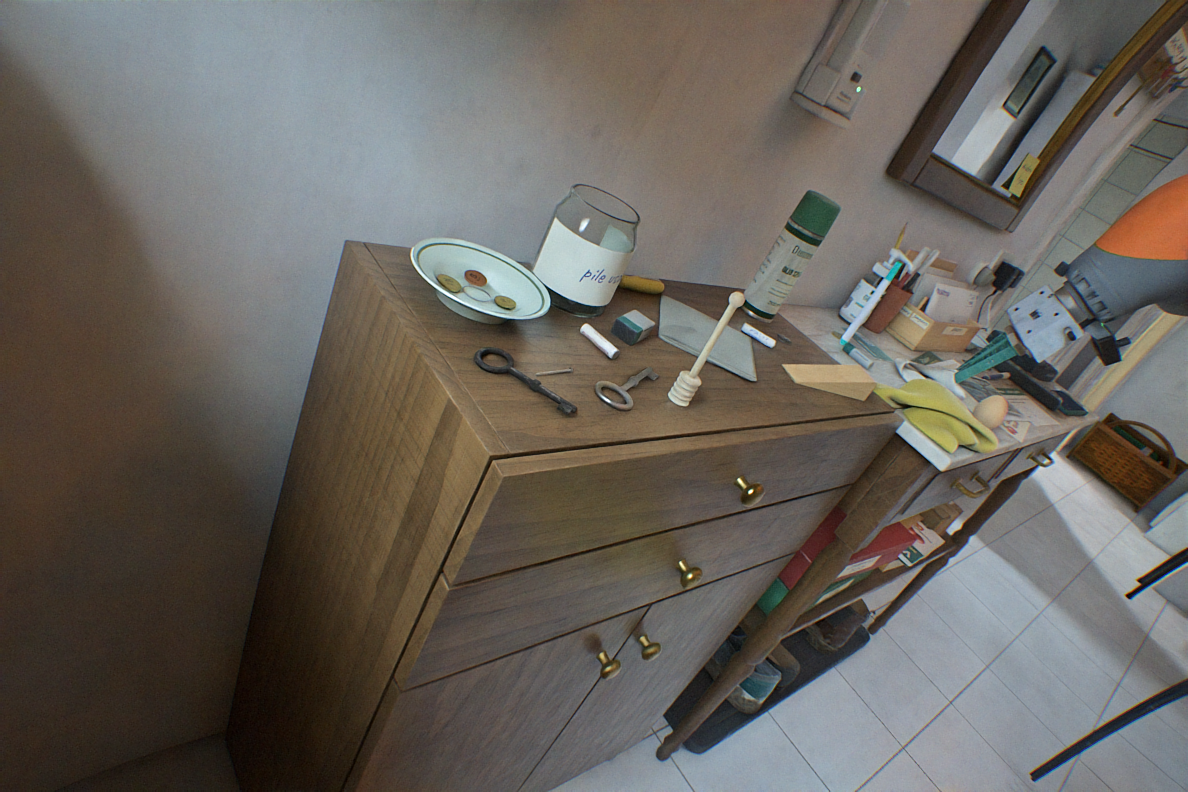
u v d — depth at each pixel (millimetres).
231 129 486
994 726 1762
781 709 1505
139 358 557
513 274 625
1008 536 2795
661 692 1033
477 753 742
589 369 583
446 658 547
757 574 905
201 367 597
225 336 591
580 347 609
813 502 836
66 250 472
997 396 982
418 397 499
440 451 479
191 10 424
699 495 623
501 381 508
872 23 724
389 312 527
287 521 715
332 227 583
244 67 464
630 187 745
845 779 1417
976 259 1432
